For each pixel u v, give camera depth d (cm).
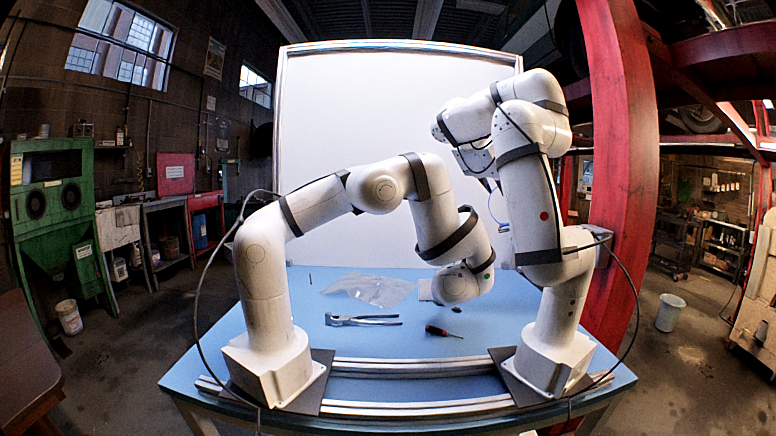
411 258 109.7
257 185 550.8
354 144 100.3
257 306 34.6
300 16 431.4
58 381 15.2
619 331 68.9
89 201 113.7
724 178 199.2
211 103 345.1
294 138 99.3
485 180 69.9
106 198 170.5
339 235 107.4
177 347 130.8
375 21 482.3
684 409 57.9
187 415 36.5
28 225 52.3
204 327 160.7
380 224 106.7
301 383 38.2
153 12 158.8
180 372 38.9
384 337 61.7
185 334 146.8
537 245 30.4
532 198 30.6
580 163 788.7
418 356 54.5
